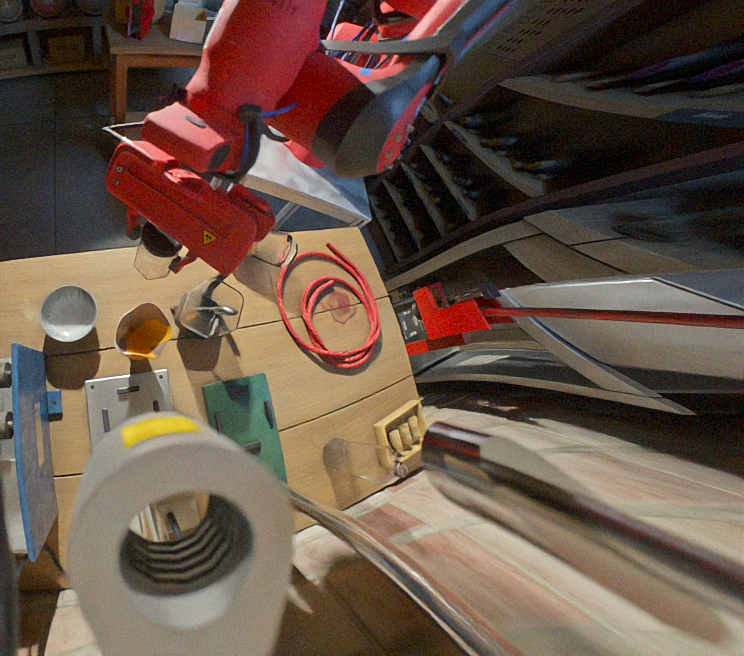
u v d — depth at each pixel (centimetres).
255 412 43.7
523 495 9.3
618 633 23.2
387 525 30.4
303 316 52.0
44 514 30.4
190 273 55.5
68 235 159.5
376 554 15.0
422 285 156.8
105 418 41.8
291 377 47.8
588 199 82.8
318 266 58.2
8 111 204.8
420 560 25.7
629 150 81.7
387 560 14.4
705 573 7.9
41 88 219.8
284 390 46.7
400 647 20.7
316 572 26.7
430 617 12.8
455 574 24.6
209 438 9.3
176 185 26.6
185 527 29.0
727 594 7.8
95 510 7.5
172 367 47.7
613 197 85.0
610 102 73.2
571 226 68.8
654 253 63.1
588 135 87.4
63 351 47.7
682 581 8.1
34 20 182.2
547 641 22.0
